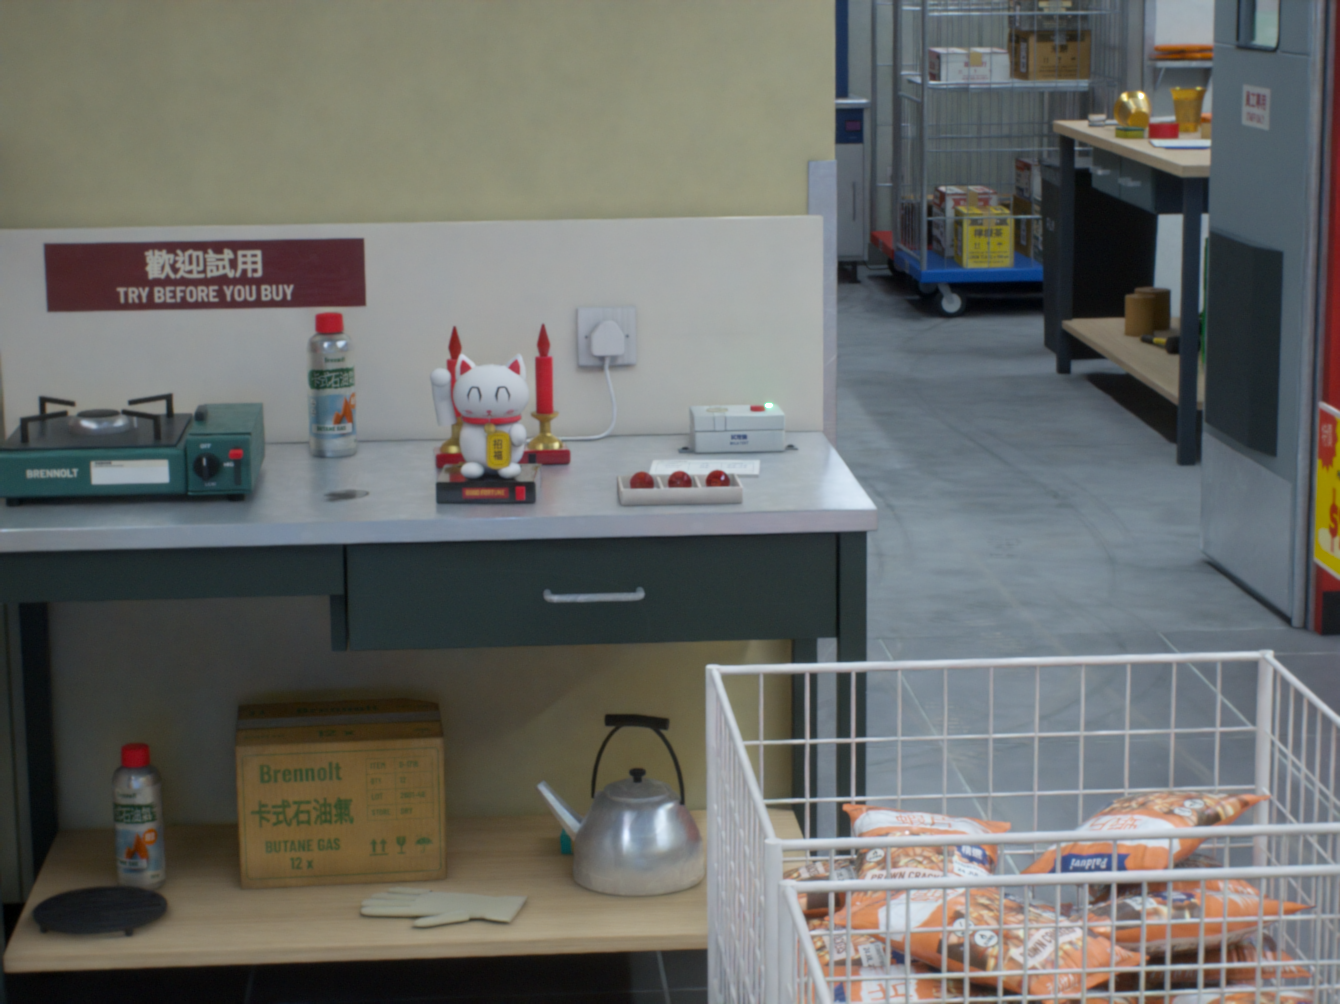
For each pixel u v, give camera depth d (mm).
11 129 4176
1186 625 6453
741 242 4260
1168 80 11120
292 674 4362
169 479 3822
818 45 4234
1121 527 7488
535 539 3754
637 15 4207
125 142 4191
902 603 6685
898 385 9783
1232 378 6685
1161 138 9036
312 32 4179
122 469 3815
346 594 3806
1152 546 7260
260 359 4244
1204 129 9015
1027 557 7150
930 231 12158
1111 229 10208
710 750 3066
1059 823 5058
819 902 2940
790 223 4260
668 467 4020
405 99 4207
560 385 4282
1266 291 6462
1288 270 6355
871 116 12615
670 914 3956
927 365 10210
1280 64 6367
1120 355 9158
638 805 4042
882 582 6898
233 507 3806
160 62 4172
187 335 4229
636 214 4263
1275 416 6467
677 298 4269
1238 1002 2708
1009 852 3117
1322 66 6172
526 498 3808
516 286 4249
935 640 6342
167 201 4211
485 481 3808
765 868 2479
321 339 4121
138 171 4200
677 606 3781
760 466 4054
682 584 3775
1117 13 11532
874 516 3760
